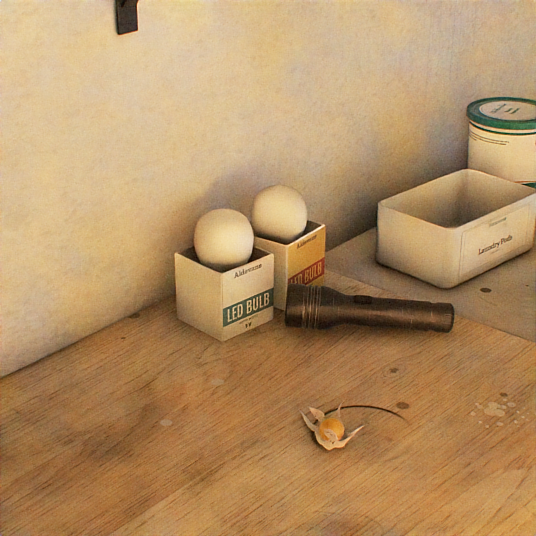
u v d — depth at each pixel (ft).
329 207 4.632
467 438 3.219
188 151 3.886
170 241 3.946
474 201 4.666
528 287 4.222
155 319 3.852
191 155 3.903
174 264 3.997
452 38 4.987
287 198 3.839
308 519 2.891
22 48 3.229
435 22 4.845
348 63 4.450
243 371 3.546
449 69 5.042
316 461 3.117
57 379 3.501
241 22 3.906
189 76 3.785
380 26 4.544
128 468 3.086
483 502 2.956
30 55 3.257
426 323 3.722
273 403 3.381
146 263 3.884
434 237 4.139
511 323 3.970
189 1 3.685
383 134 4.784
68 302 3.653
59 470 3.077
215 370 3.551
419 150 5.043
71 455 3.140
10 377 3.511
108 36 3.463
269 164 4.249
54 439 3.209
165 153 3.801
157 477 3.050
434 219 4.602
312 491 2.996
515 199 4.514
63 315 3.652
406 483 3.029
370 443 3.195
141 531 2.847
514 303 4.106
